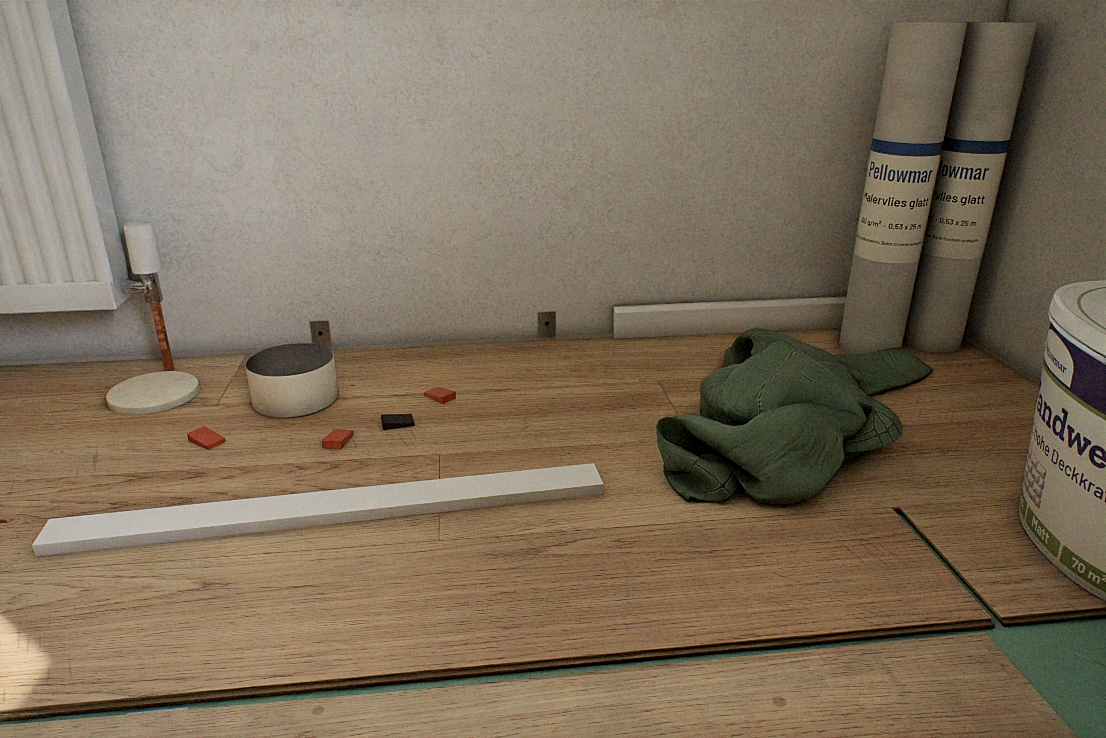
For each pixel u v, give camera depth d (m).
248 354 1.363
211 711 0.657
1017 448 1.073
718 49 1.262
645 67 1.260
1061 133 1.192
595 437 1.098
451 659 0.720
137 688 0.689
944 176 1.275
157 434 1.104
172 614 0.773
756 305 1.441
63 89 1.081
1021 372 1.304
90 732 0.638
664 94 1.281
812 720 0.650
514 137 1.279
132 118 1.197
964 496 0.966
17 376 1.279
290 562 0.847
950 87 1.180
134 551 0.864
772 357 1.060
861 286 1.324
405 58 1.210
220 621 0.765
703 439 0.961
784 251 1.421
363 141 1.252
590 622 0.764
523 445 1.077
